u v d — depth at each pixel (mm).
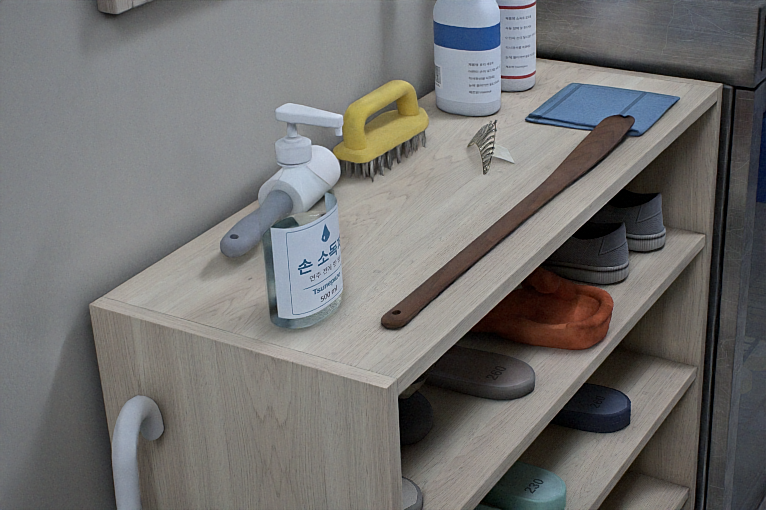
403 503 1324
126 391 1325
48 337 1285
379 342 1213
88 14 1247
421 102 1765
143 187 1361
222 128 1452
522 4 1730
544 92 1778
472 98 1695
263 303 1289
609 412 1807
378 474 1189
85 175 1285
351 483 1212
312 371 1181
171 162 1390
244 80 1469
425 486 1369
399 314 1237
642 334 1977
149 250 1388
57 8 1212
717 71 1799
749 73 1777
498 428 1457
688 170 1835
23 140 1208
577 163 1548
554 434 1812
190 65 1386
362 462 1194
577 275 1745
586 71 1846
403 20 1732
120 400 1336
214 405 1266
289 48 1529
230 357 1229
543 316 1649
